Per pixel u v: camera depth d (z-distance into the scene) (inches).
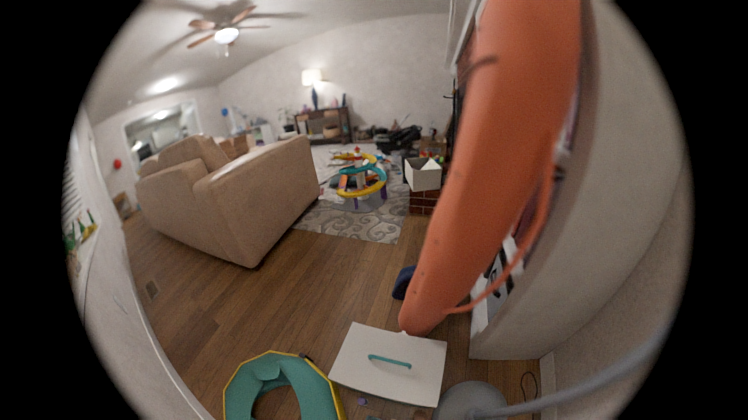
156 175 29.93
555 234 9.15
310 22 86.82
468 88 8.55
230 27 50.83
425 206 51.29
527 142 6.81
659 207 3.88
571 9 2.31
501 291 19.09
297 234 49.75
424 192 49.18
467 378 18.39
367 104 135.67
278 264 40.21
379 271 37.24
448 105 119.10
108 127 46.53
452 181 11.02
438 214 13.45
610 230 6.82
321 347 24.35
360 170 53.00
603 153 5.37
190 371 16.03
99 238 15.70
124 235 55.66
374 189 54.43
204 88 142.57
